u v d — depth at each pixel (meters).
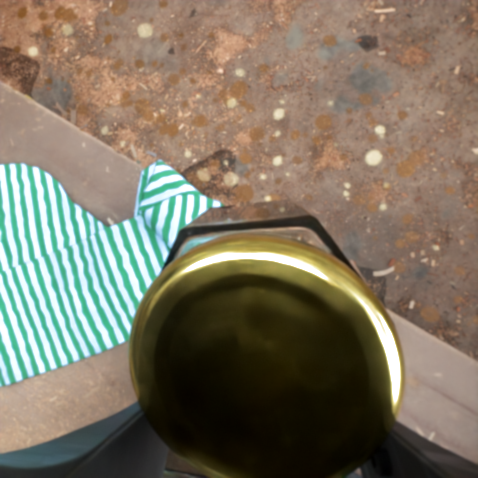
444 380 0.270
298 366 0.094
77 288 0.308
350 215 1.074
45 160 0.329
